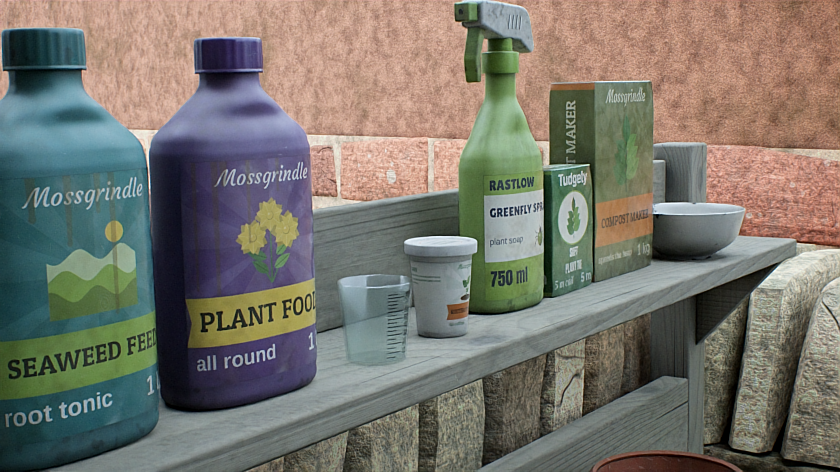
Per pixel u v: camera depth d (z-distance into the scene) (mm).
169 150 709
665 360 1532
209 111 721
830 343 1510
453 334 931
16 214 598
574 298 1095
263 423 702
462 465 1228
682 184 1490
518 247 1027
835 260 1703
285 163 750
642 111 1240
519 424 1318
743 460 1593
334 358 869
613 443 1344
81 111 629
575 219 1127
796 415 1545
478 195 1008
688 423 1526
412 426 1154
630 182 1226
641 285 1158
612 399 1496
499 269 1016
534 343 948
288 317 761
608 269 1197
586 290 1136
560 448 1240
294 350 767
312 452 1031
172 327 724
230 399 732
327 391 774
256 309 739
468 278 934
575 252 1130
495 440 1287
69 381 623
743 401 1597
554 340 975
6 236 597
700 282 1227
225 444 666
